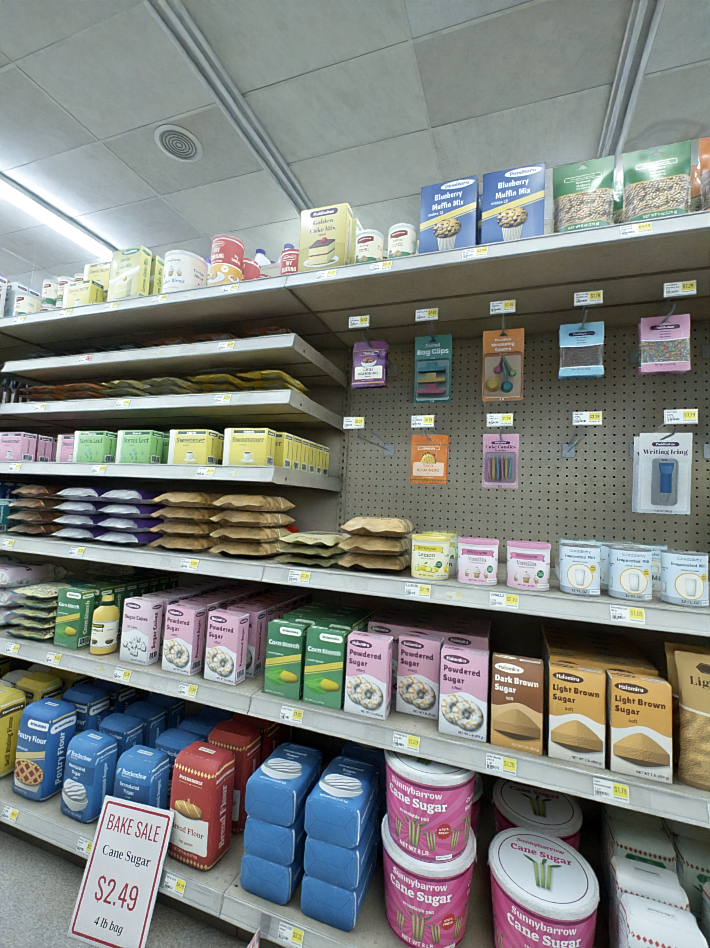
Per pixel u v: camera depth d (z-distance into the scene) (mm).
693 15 2292
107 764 1174
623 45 2419
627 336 1293
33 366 1550
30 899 1072
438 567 967
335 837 899
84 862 1166
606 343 1311
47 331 1570
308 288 1160
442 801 855
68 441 1513
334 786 961
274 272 1740
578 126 2980
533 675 856
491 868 860
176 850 1029
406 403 1505
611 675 821
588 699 823
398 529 1015
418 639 990
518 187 995
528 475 1351
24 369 1559
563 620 1283
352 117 2997
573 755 823
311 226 1172
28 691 1411
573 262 981
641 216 905
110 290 1422
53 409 1494
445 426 1452
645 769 782
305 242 1173
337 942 857
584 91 2726
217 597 1302
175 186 3751
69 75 2795
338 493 1555
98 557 1258
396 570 1011
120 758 1120
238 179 3632
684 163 904
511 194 998
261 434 1171
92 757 1143
